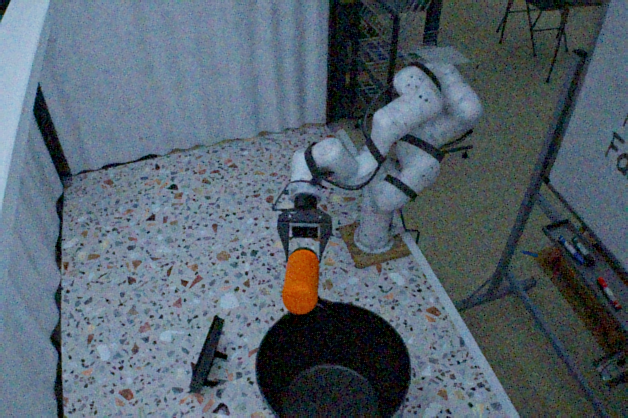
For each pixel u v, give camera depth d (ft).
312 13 5.751
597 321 7.610
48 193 5.378
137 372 4.223
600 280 4.986
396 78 4.037
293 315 3.865
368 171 4.222
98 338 4.452
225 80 5.983
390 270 5.067
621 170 4.637
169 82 5.757
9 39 1.016
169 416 3.947
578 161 5.223
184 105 6.042
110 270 5.026
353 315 3.938
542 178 5.968
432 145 4.251
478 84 12.760
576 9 17.127
